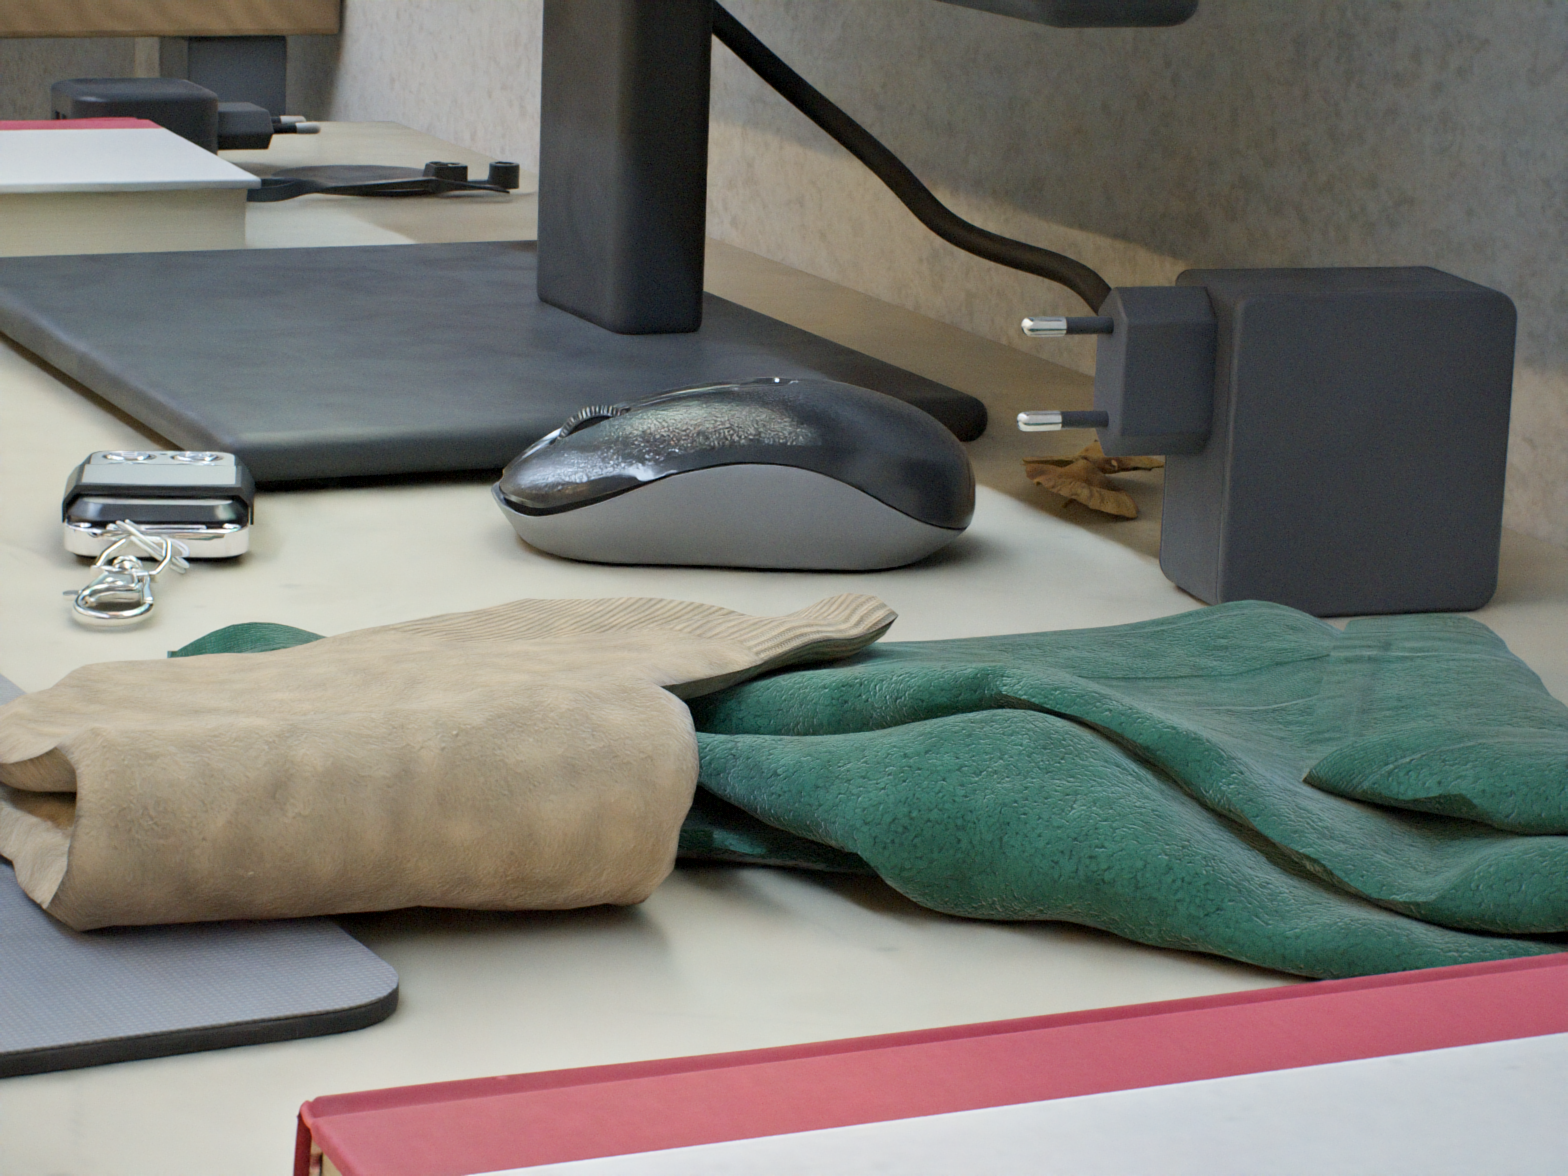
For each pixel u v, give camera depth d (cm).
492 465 96.1
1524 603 88.3
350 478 96.3
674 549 88.2
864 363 105.1
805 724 70.6
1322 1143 47.8
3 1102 56.4
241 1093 57.1
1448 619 80.7
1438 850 66.0
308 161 148.0
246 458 93.4
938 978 62.9
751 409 88.7
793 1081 49.5
